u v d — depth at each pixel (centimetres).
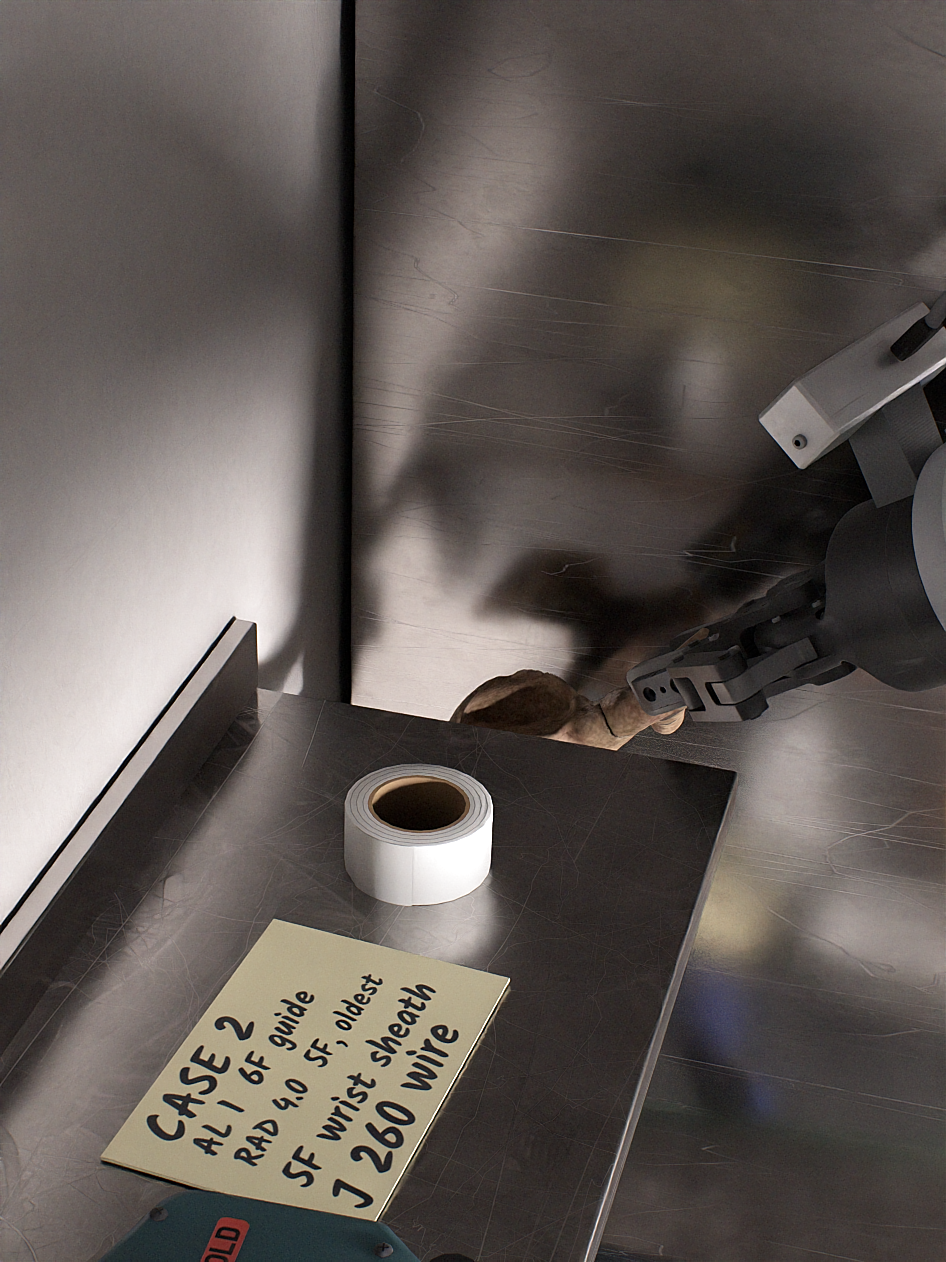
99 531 74.4
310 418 95.0
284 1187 65.8
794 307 90.6
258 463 89.2
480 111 90.1
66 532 71.7
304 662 99.9
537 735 95.1
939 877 101.6
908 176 86.8
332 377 97.1
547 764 86.1
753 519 95.5
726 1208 114.4
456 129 90.7
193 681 84.8
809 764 100.6
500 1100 69.6
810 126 86.9
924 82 84.9
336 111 91.7
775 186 88.4
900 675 82.9
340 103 92.0
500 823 82.6
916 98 85.3
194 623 84.9
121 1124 68.1
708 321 91.8
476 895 78.8
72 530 72.2
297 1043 71.3
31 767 72.0
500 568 100.0
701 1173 113.7
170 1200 59.4
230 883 78.9
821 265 89.4
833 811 101.4
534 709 97.9
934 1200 110.6
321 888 78.8
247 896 78.3
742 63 86.4
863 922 103.8
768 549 96.0
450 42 89.1
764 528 95.6
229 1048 71.0
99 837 75.9
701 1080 110.8
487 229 92.5
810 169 87.7
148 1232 58.3
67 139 67.0
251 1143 67.3
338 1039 71.6
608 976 75.1
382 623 103.0
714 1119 111.8
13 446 66.8
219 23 77.5
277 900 78.1
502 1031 72.5
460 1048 71.4
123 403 74.6
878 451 81.5
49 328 68.0
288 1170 66.4
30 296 66.3
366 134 91.9
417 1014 72.8
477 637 102.0
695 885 79.7
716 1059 109.9
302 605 98.2
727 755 101.5
